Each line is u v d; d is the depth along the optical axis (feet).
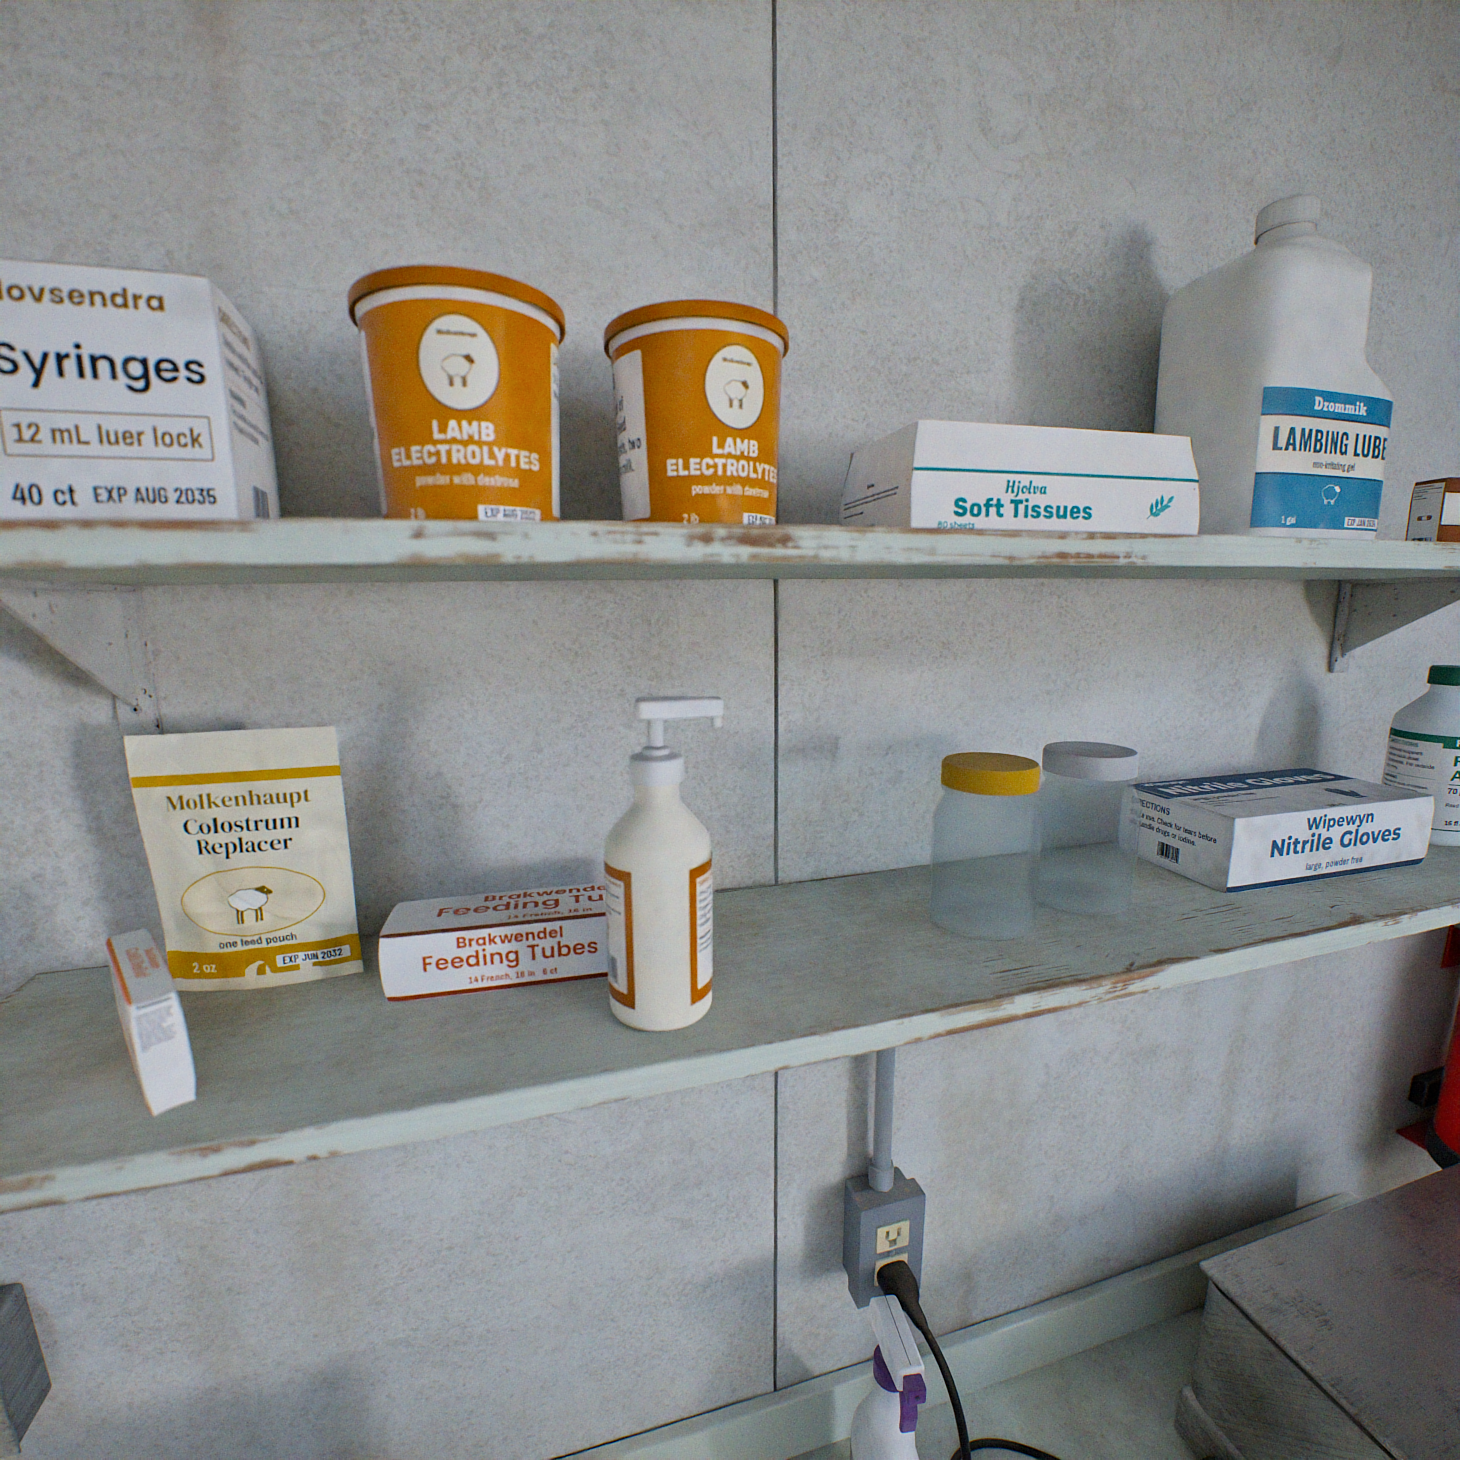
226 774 1.434
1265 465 1.706
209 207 1.430
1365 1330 2.046
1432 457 2.505
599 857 1.903
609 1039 1.319
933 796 2.159
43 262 1.032
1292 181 2.140
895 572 1.547
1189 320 1.813
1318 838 1.951
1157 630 2.287
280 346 1.508
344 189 1.489
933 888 1.991
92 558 0.892
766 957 1.618
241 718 1.612
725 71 1.652
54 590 1.264
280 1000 1.458
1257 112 2.065
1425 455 2.494
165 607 1.533
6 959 1.561
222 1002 1.450
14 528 0.864
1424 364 2.419
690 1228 2.191
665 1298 2.212
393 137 1.497
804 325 1.808
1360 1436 1.823
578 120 1.587
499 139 1.552
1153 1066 2.639
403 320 1.147
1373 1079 3.056
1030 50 1.843
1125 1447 2.406
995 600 2.101
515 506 1.254
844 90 1.733
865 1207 2.187
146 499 1.125
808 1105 2.232
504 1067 1.240
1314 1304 2.135
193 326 1.108
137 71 1.357
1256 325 1.665
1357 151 2.189
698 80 1.640
